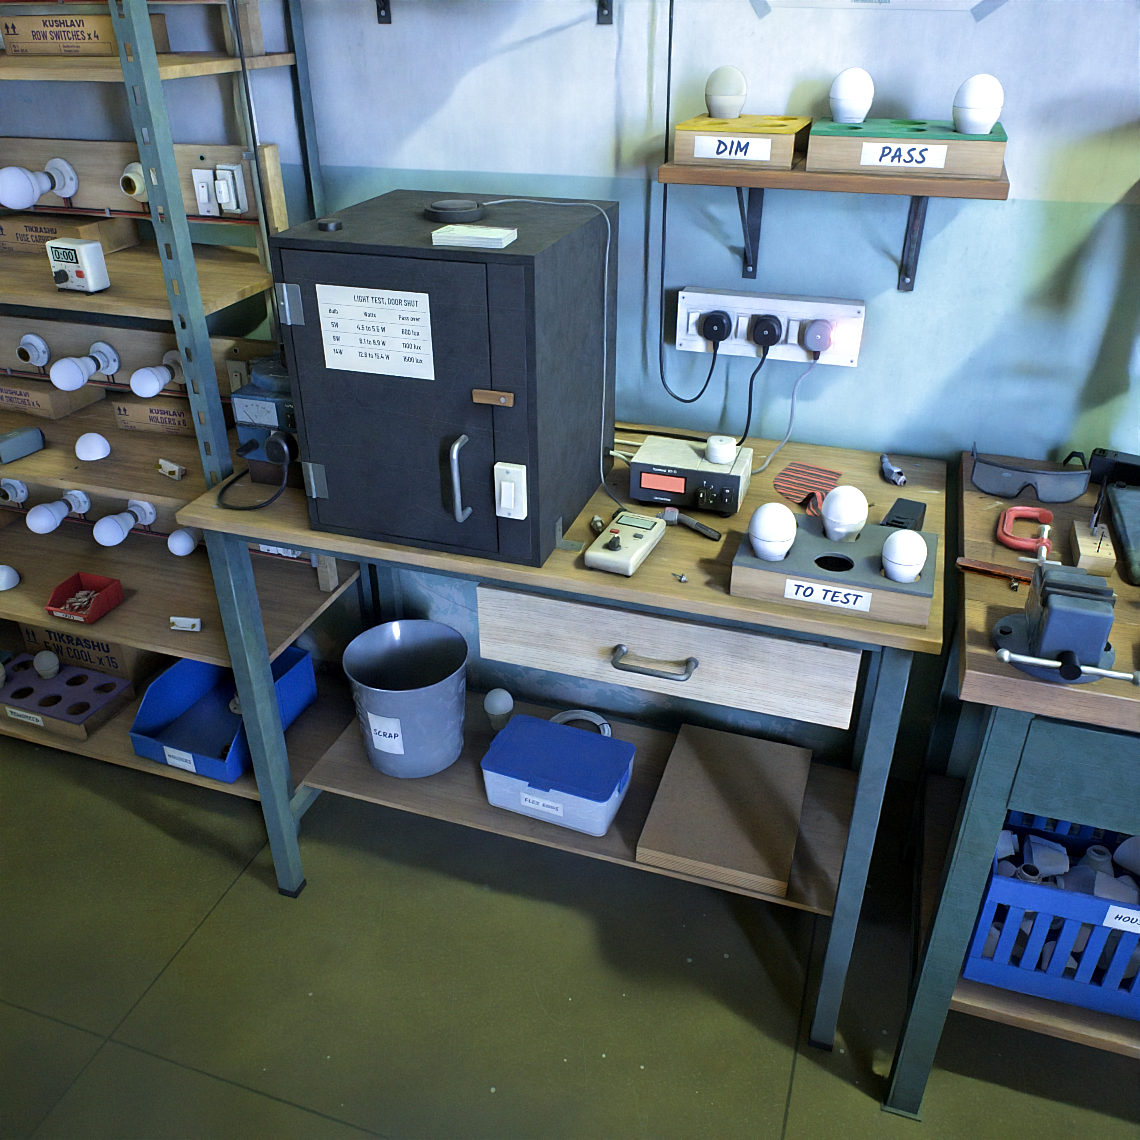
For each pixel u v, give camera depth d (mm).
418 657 1965
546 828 1753
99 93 1778
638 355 1687
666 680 1327
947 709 1769
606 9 1444
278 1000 1663
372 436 1290
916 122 1337
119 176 1661
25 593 1988
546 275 1150
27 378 1982
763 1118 1484
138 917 1814
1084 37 1281
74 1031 1615
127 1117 1490
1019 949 1478
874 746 1272
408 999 1663
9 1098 1517
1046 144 1351
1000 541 1307
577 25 1470
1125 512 1339
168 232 1389
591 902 1838
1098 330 1440
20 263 1716
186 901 1845
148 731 2061
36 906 1837
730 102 1360
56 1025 1625
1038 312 1455
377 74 1601
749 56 1417
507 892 1859
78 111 1809
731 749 1878
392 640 1938
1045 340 1470
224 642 1834
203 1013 1643
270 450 1436
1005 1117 1481
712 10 1404
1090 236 1387
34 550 2141
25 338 1887
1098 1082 1527
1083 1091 1515
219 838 1982
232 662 1592
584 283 1290
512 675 2123
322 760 1911
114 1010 1648
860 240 1486
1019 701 1068
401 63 1580
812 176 1263
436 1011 1643
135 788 2108
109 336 1831
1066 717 1059
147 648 1841
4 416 1958
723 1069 1552
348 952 1745
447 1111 1496
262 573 2050
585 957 1733
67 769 2161
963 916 1271
